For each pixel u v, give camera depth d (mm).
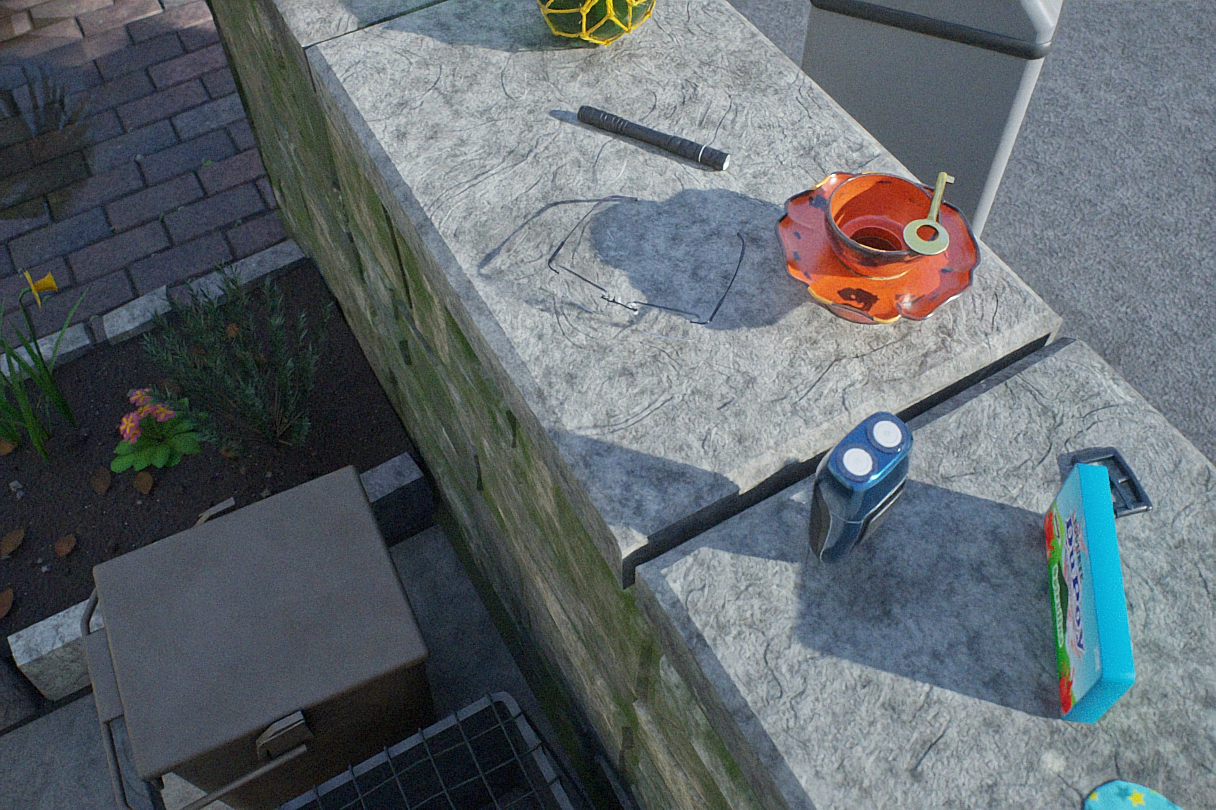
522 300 907
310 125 1420
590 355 872
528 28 1126
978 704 700
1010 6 1588
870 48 1737
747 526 779
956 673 712
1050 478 798
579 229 952
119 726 1658
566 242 943
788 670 716
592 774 1597
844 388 849
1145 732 685
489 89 1065
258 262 2077
